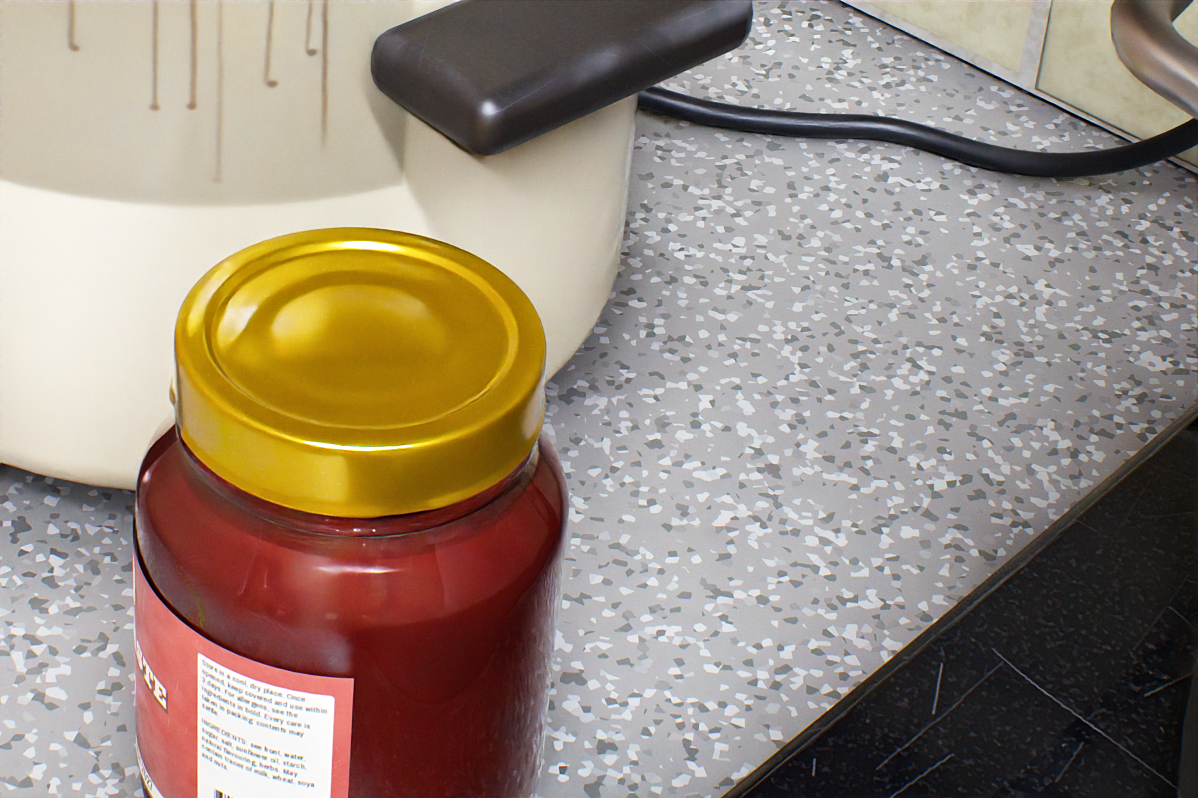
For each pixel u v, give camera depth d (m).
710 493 0.613
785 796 0.452
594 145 0.588
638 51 0.525
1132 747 0.465
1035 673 0.478
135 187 0.537
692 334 0.658
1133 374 0.655
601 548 0.596
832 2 0.782
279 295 0.484
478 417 0.459
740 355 0.652
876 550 0.600
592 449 0.622
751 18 0.543
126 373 0.561
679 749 0.550
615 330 0.657
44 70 0.526
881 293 0.675
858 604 0.586
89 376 0.562
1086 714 0.471
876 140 0.728
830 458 0.624
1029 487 0.620
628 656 0.570
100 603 0.573
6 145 0.537
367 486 0.456
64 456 0.575
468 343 0.477
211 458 0.465
